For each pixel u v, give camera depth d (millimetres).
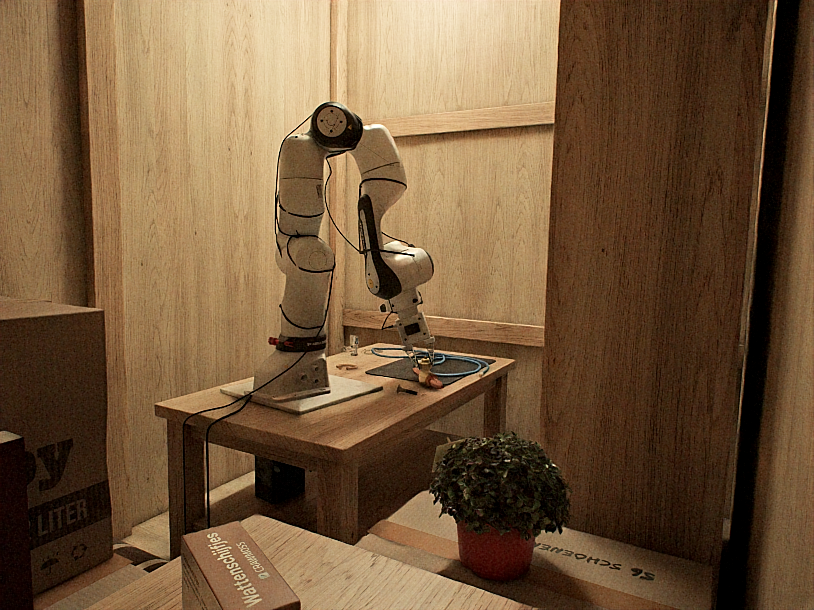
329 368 1740
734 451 1709
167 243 1642
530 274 1972
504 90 1963
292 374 1365
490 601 415
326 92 2222
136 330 1575
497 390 1889
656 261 911
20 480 618
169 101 1614
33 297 1334
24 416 697
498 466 770
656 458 936
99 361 775
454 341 2138
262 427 1182
